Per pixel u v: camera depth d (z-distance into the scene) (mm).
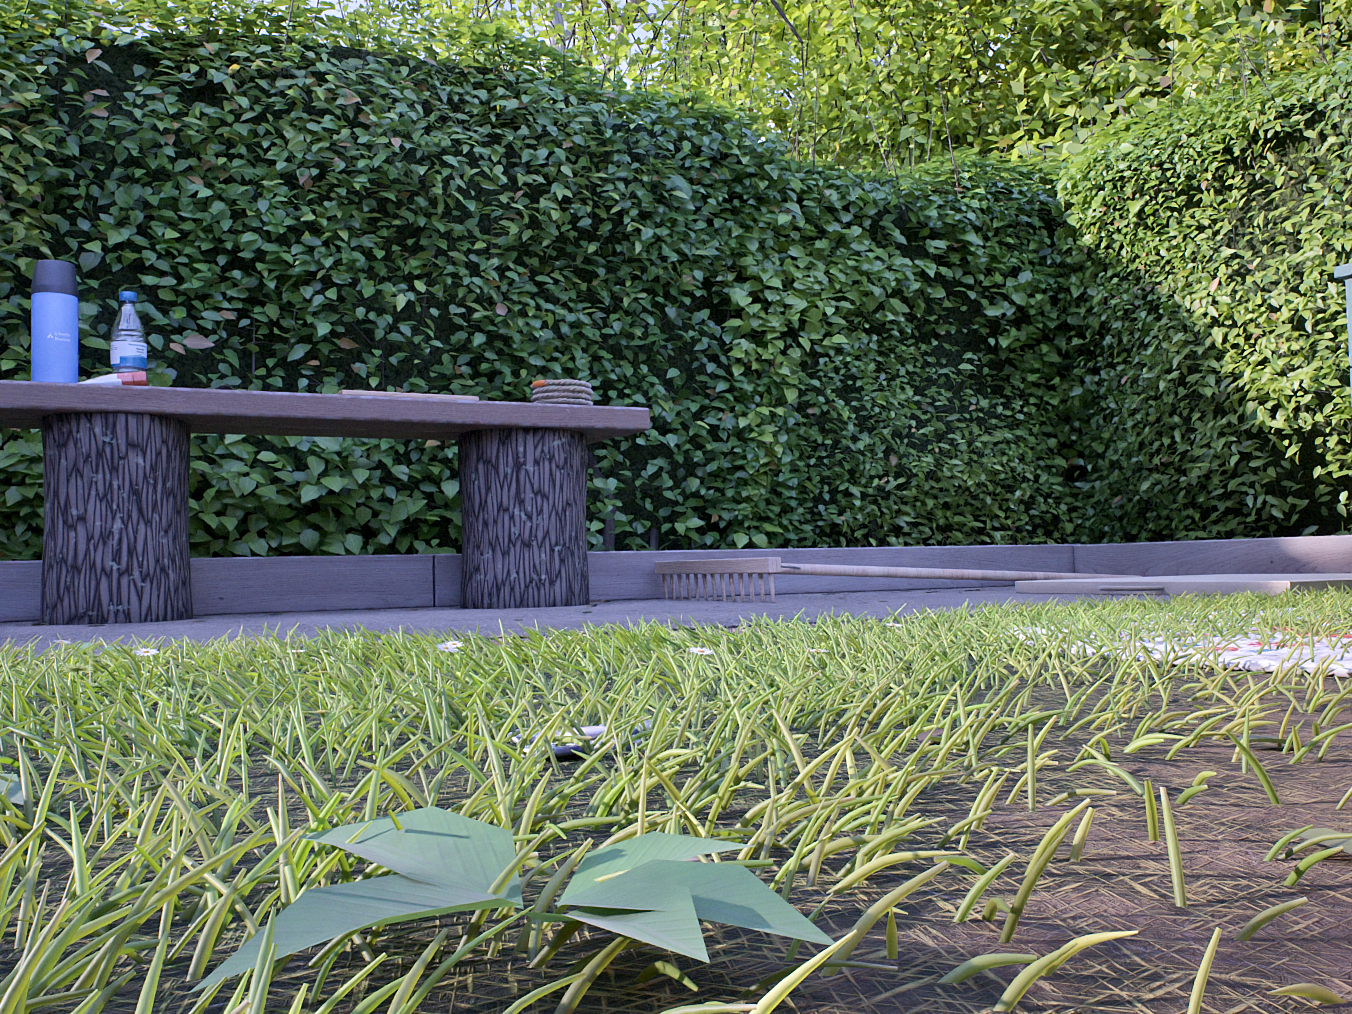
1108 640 905
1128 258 3794
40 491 2619
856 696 623
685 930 205
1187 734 540
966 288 4055
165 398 2174
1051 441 4127
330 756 458
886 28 5792
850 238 3739
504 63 3230
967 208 3907
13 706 611
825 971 234
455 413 2415
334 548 2914
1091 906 277
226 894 251
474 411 2433
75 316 2284
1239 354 3462
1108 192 3805
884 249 3970
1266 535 3559
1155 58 5403
